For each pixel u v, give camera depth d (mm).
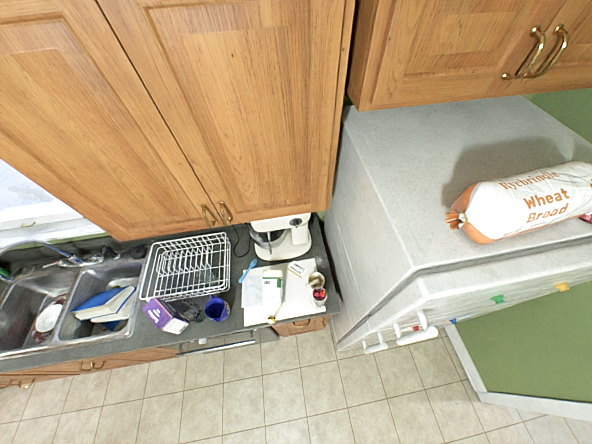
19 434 1532
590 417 952
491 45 489
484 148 680
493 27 460
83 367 1394
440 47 476
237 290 1205
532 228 460
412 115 791
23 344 1230
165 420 1576
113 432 1540
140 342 1066
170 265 1296
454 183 598
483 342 1527
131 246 1374
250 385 1688
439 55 490
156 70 422
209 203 754
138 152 557
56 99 431
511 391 1357
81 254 1348
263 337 1522
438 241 498
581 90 849
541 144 687
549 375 1122
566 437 1470
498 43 488
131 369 1758
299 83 493
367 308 822
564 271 465
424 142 702
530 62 491
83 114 462
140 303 1173
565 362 1041
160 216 766
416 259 475
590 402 960
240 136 570
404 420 1552
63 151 519
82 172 573
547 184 426
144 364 1777
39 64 383
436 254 480
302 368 1745
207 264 1295
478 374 1606
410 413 1573
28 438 1520
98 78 421
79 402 1638
